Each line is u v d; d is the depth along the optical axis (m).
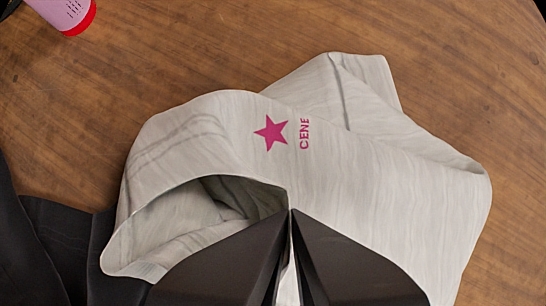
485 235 0.190
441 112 0.200
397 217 0.166
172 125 0.156
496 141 0.196
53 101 0.214
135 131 0.209
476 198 0.165
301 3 0.212
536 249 0.187
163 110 0.209
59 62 0.217
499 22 0.204
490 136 0.197
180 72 0.211
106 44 0.216
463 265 0.166
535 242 0.187
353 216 0.165
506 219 0.191
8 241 0.187
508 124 0.197
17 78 0.219
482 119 0.198
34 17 0.225
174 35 0.214
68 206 0.201
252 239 0.107
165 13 0.216
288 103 0.176
